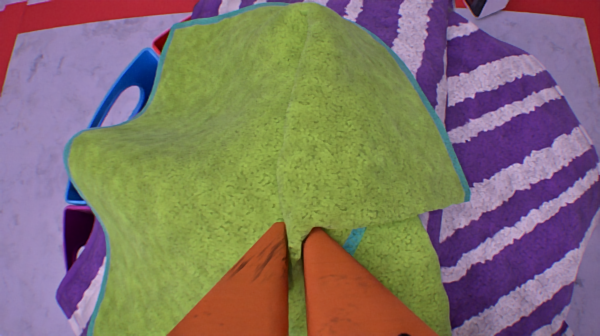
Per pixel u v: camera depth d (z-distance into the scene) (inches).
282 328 3.33
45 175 14.04
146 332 7.17
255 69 7.08
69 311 8.70
